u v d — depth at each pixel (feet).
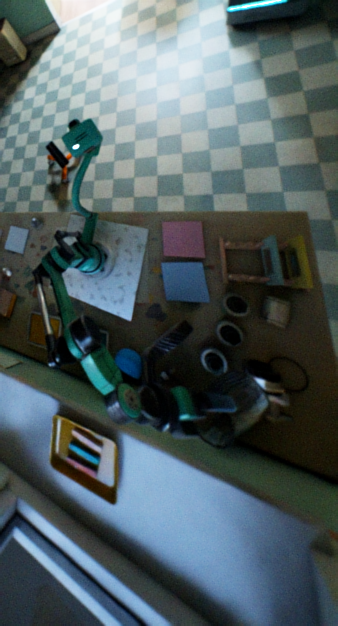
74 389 2.516
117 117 6.920
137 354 2.483
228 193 4.925
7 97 10.132
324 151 4.349
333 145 4.311
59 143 7.787
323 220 4.085
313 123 4.554
